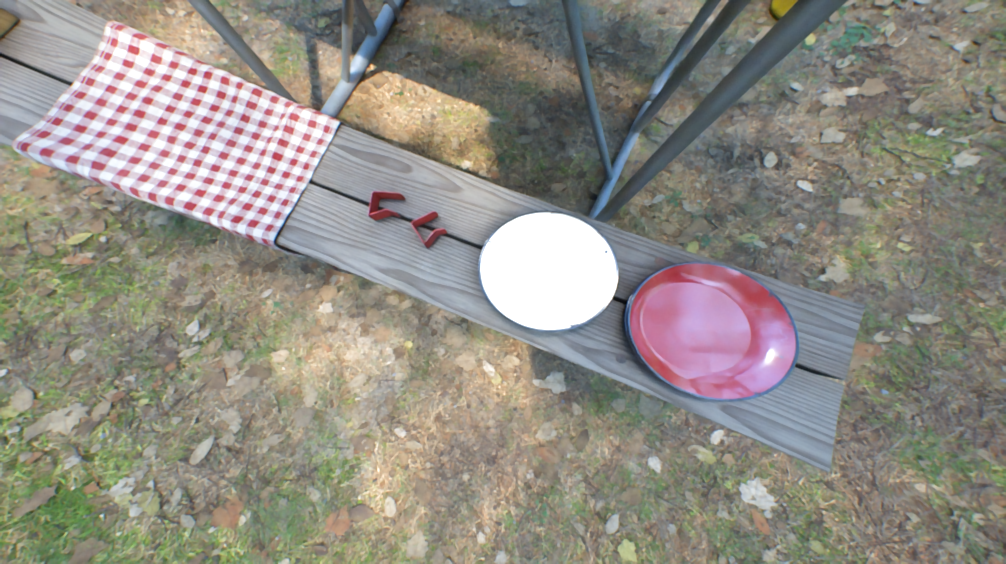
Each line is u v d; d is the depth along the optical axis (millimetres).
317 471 712
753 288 340
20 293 805
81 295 803
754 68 323
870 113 910
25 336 785
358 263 372
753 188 867
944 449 734
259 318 790
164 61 426
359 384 750
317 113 413
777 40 302
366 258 373
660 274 342
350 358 765
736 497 704
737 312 349
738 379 326
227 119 410
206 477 715
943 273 815
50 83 418
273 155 398
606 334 352
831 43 959
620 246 377
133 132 404
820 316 358
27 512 711
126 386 757
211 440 728
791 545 689
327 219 385
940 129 894
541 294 354
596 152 896
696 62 634
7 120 406
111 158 395
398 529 686
